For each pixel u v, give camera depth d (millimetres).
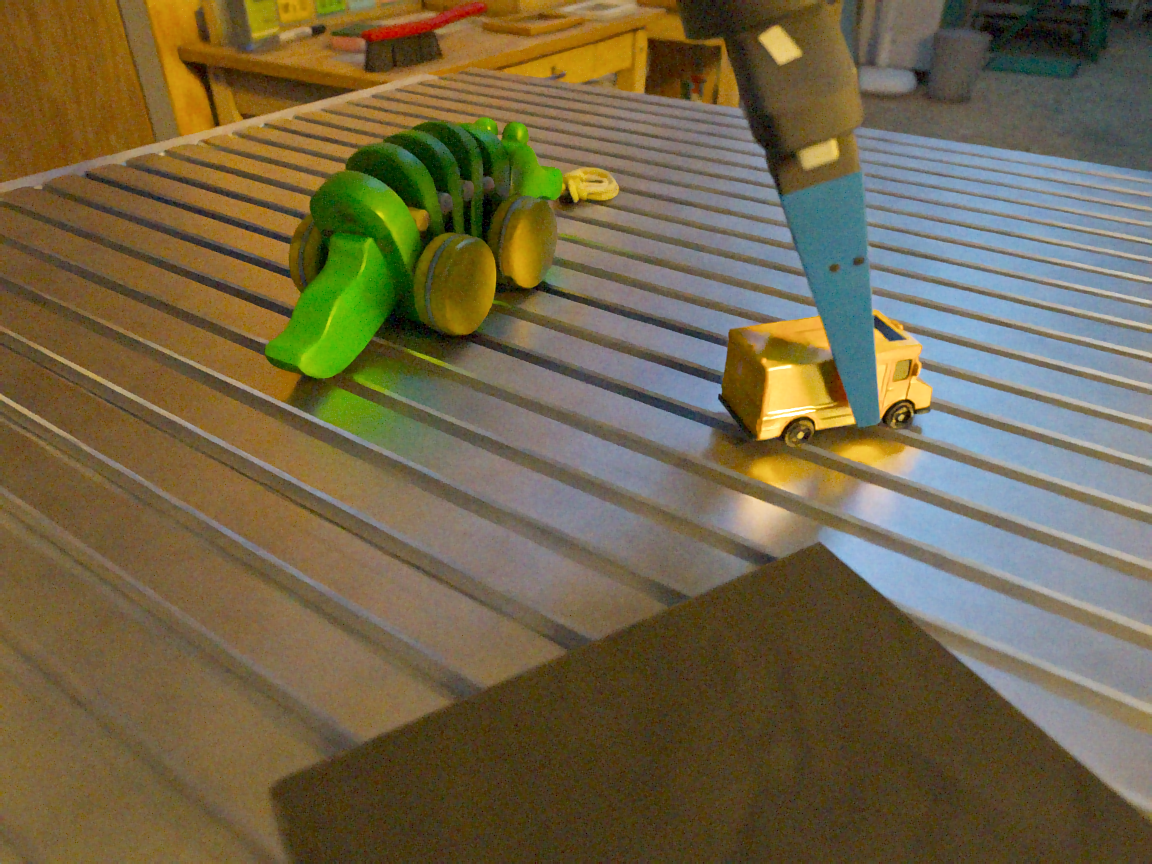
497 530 298
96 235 534
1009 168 644
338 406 365
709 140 707
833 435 347
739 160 660
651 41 2976
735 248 512
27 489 317
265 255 503
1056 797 212
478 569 282
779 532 297
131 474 326
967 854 200
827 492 316
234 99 1580
